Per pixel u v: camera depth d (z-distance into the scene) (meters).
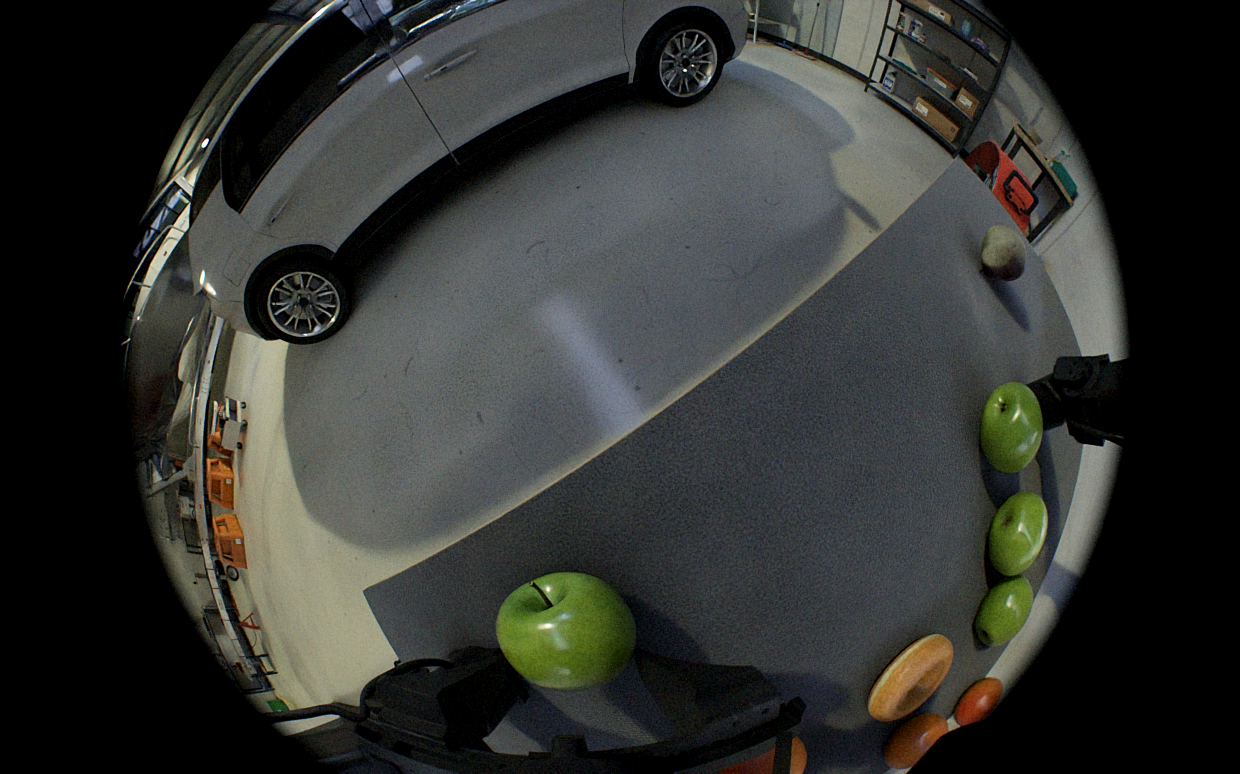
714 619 0.144
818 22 1.491
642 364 1.006
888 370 0.178
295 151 0.506
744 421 0.185
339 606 0.775
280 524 0.960
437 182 1.161
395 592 0.167
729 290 1.053
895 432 0.163
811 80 1.679
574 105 1.230
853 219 1.099
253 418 1.319
